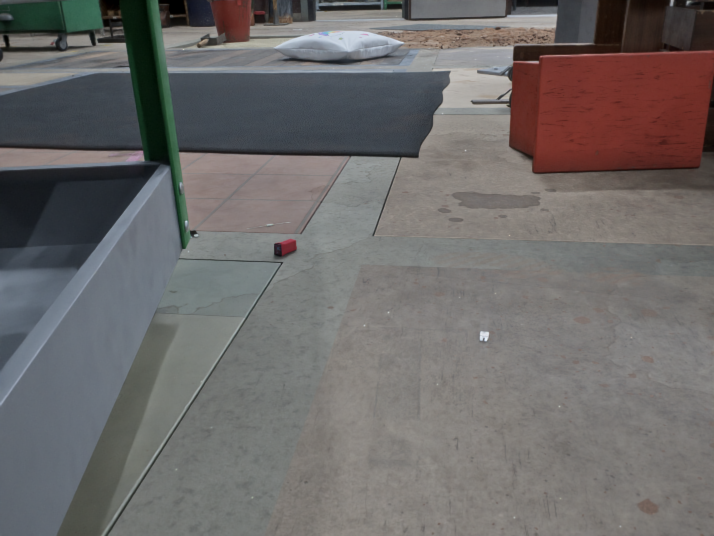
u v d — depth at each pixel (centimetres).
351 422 51.4
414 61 287.8
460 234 89.1
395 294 72.4
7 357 47.4
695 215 93.7
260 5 635.7
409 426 50.8
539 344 61.7
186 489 45.0
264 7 635.9
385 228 92.1
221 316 68.7
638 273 75.8
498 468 46.2
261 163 128.0
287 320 67.5
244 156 133.6
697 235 86.5
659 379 55.8
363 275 77.4
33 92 223.9
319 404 53.8
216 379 57.6
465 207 99.7
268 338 64.1
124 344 44.9
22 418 29.0
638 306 68.3
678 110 112.5
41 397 31.1
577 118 112.6
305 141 142.0
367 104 183.9
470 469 46.1
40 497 30.4
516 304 69.4
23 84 249.6
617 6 202.8
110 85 235.5
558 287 73.0
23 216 66.6
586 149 114.4
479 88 210.3
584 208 97.8
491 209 98.5
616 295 70.8
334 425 51.2
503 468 46.1
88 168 65.2
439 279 75.7
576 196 103.3
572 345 61.3
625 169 115.9
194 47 414.4
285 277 77.4
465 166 121.9
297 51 299.3
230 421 52.0
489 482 44.9
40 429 30.8
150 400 54.9
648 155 115.1
